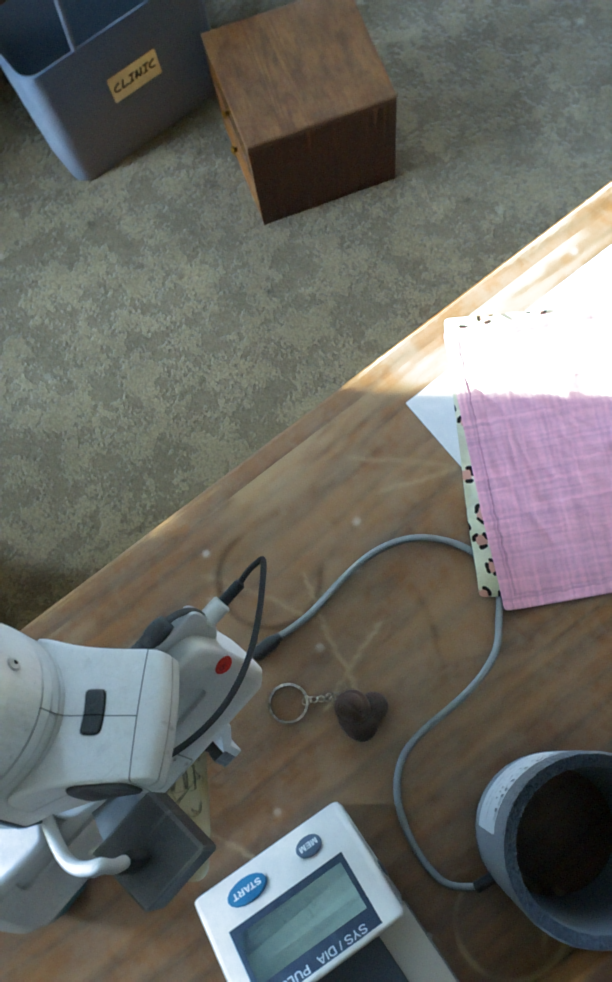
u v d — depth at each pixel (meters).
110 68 1.444
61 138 1.505
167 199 1.619
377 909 0.542
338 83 1.421
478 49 1.666
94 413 1.538
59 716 0.388
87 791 0.389
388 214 1.601
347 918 0.544
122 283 1.587
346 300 1.568
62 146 1.528
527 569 0.643
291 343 1.554
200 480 1.508
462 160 1.619
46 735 0.382
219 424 1.527
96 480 1.513
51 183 1.632
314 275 1.580
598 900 0.550
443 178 1.612
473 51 1.665
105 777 0.377
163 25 1.445
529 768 0.509
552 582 0.641
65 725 0.388
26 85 1.380
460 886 0.592
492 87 1.648
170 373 1.549
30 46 1.476
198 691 0.478
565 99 1.639
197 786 0.541
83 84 1.435
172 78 1.552
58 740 0.385
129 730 0.385
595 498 0.653
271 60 1.433
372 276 1.576
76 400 1.544
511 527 0.650
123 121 1.558
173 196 1.620
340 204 1.607
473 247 1.583
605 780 0.563
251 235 1.599
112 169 1.635
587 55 1.657
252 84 1.425
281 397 1.534
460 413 0.670
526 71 1.653
